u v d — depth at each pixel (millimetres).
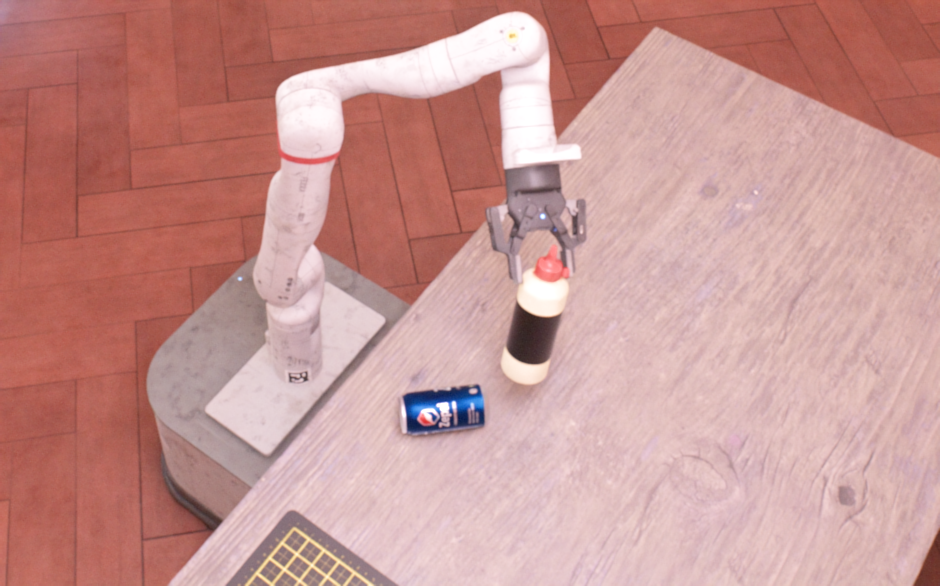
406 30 3406
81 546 2413
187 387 2309
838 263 2016
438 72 1724
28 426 2584
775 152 2176
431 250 2904
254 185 3029
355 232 2936
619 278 1990
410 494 1737
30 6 3450
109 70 3287
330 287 2453
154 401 2289
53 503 2471
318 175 1829
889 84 3291
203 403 2287
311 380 2309
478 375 1867
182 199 2996
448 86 1736
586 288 1976
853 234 2056
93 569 2382
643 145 2182
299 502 1727
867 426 1818
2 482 2500
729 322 1936
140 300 2799
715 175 2138
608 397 1845
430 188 3030
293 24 3416
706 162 2158
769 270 2005
